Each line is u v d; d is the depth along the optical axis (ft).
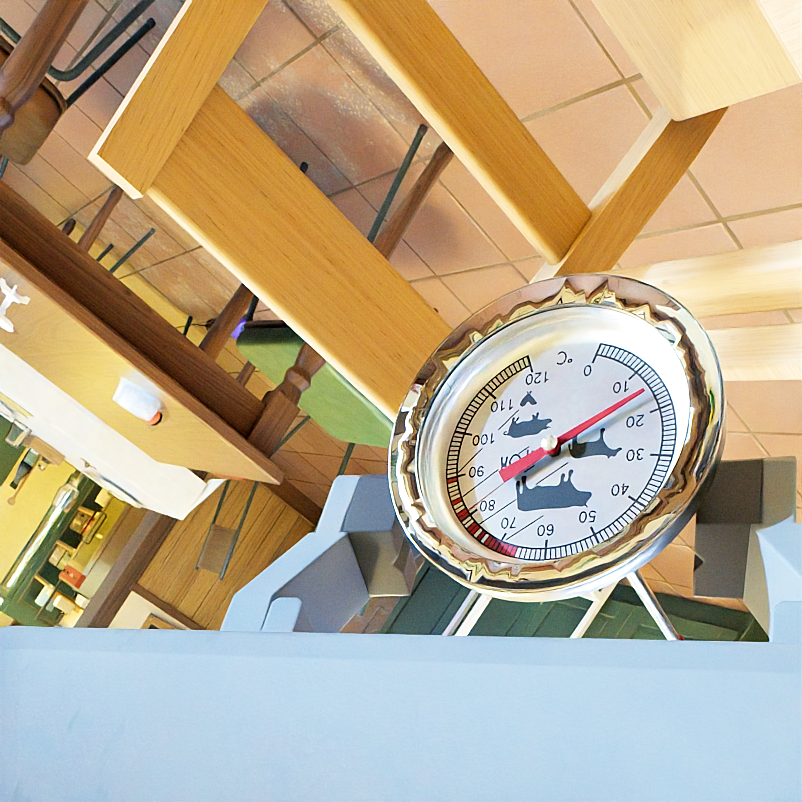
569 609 12.816
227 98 2.185
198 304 12.386
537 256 6.978
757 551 0.510
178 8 6.813
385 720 0.467
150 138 2.134
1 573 39.114
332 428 8.087
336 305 2.428
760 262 1.998
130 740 0.507
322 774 0.460
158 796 0.482
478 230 7.108
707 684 0.427
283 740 0.478
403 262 8.222
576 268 2.598
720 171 5.233
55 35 5.197
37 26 5.164
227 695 0.504
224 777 0.476
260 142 2.240
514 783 0.428
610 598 12.553
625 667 0.444
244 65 6.971
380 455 13.676
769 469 0.524
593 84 5.200
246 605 0.573
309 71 6.576
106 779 0.497
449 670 0.471
